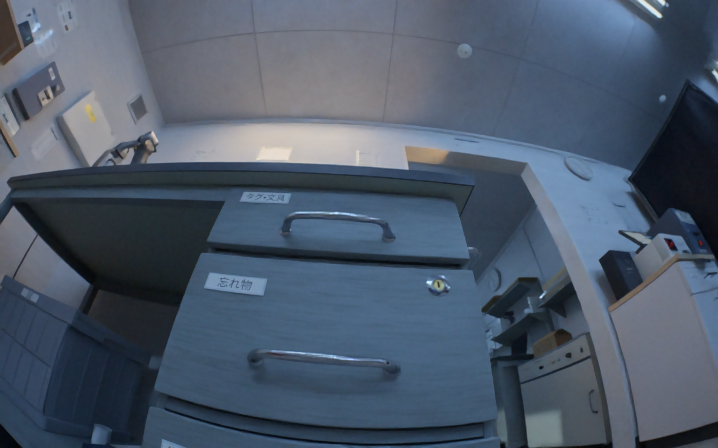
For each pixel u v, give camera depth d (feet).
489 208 8.946
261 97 6.198
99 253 2.491
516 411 5.468
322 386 0.907
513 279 9.709
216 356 0.939
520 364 6.191
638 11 2.991
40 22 1.728
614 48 4.045
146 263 2.545
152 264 2.547
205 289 1.126
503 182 7.986
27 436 0.528
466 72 5.465
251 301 1.111
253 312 1.079
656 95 4.503
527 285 7.852
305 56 5.400
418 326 1.080
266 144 5.914
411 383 0.926
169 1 3.998
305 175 1.545
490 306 9.494
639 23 3.220
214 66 5.459
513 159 6.125
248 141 5.994
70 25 2.467
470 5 4.249
